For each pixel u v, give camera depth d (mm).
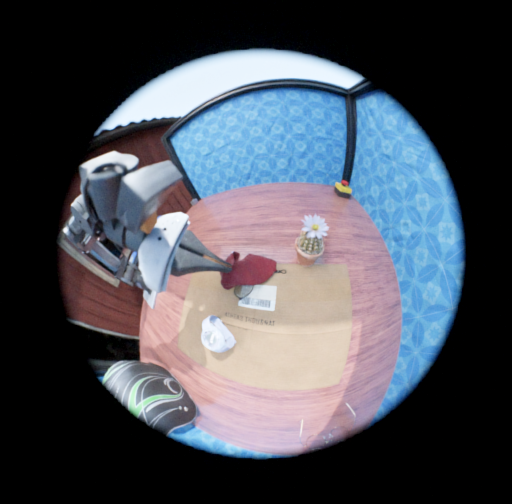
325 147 235
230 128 212
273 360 118
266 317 170
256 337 151
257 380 92
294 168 392
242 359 126
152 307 203
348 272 179
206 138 241
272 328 156
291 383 77
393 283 108
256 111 130
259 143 295
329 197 343
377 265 157
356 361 59
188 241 120
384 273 137
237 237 301
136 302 586
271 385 80
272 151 329
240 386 83
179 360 112
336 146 203
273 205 358
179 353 127
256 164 404
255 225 314
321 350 109
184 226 134
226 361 123
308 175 406
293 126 186
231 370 109
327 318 142
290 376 89
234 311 186
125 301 393
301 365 100
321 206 315
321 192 373
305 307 165
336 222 262
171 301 222
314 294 174
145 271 57
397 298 80
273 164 394
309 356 108
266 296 193
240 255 263
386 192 112
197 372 98
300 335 138
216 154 342
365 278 157
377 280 140
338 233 240
